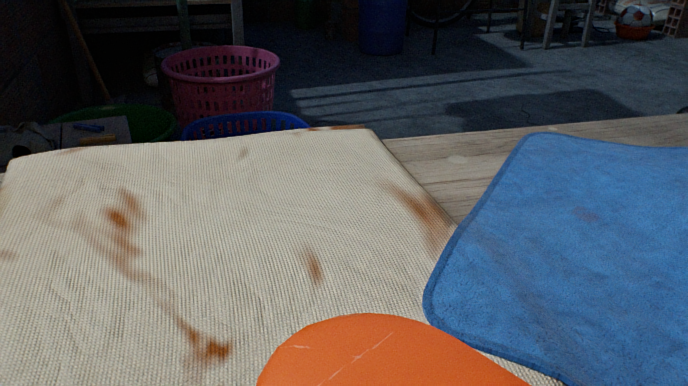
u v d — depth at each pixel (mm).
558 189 299
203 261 231
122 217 260
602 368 187
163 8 2908
